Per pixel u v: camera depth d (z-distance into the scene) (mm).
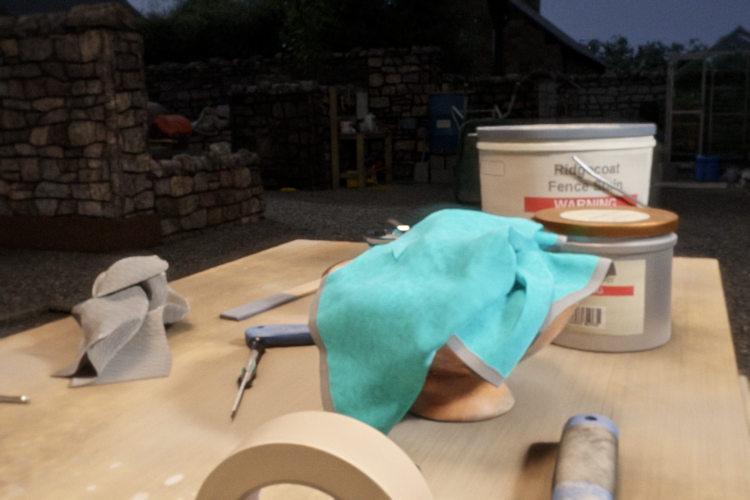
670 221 650
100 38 5435
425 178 11214
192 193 6544
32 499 426
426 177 11209
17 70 5820
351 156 11335
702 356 642
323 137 10389
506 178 897
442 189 10027
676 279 936
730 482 423
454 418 518
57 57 5658
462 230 511
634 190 879
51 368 659
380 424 462
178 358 678
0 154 6073
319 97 10304
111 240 5724
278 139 10310
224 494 283
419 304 441
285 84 10221
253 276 1026
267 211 8133
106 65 5447
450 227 512
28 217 6050
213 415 544
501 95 13520
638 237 640
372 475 263
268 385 603
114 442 502
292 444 270
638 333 654
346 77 11808
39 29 5678
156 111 10242
